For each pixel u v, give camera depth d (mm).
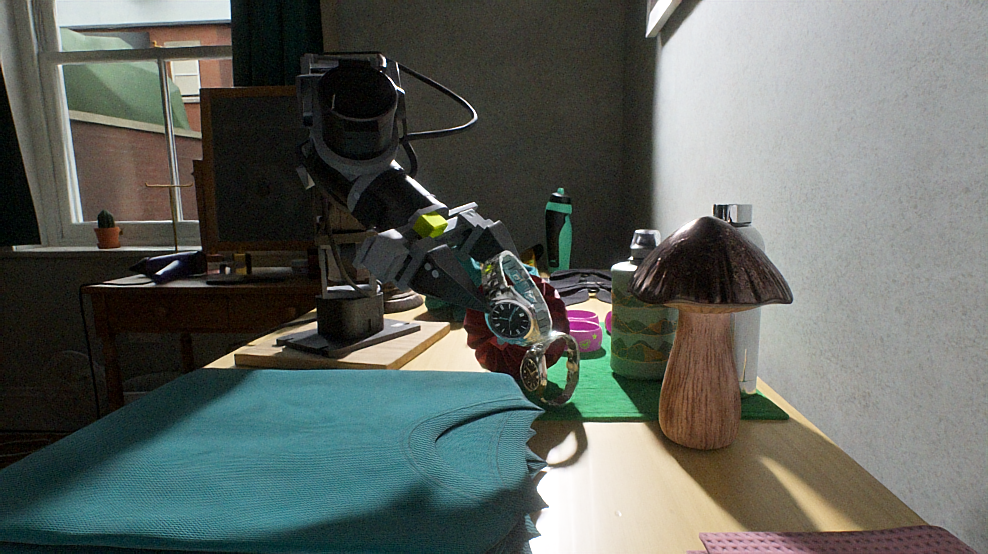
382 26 2058
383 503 322
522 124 2076
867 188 513
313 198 702
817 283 607
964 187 395
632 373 663
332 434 411
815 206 611
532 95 2056
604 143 2064
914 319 449
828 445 506
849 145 543
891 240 478
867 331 514
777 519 394
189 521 293
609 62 2016
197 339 2320
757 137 774
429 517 307
